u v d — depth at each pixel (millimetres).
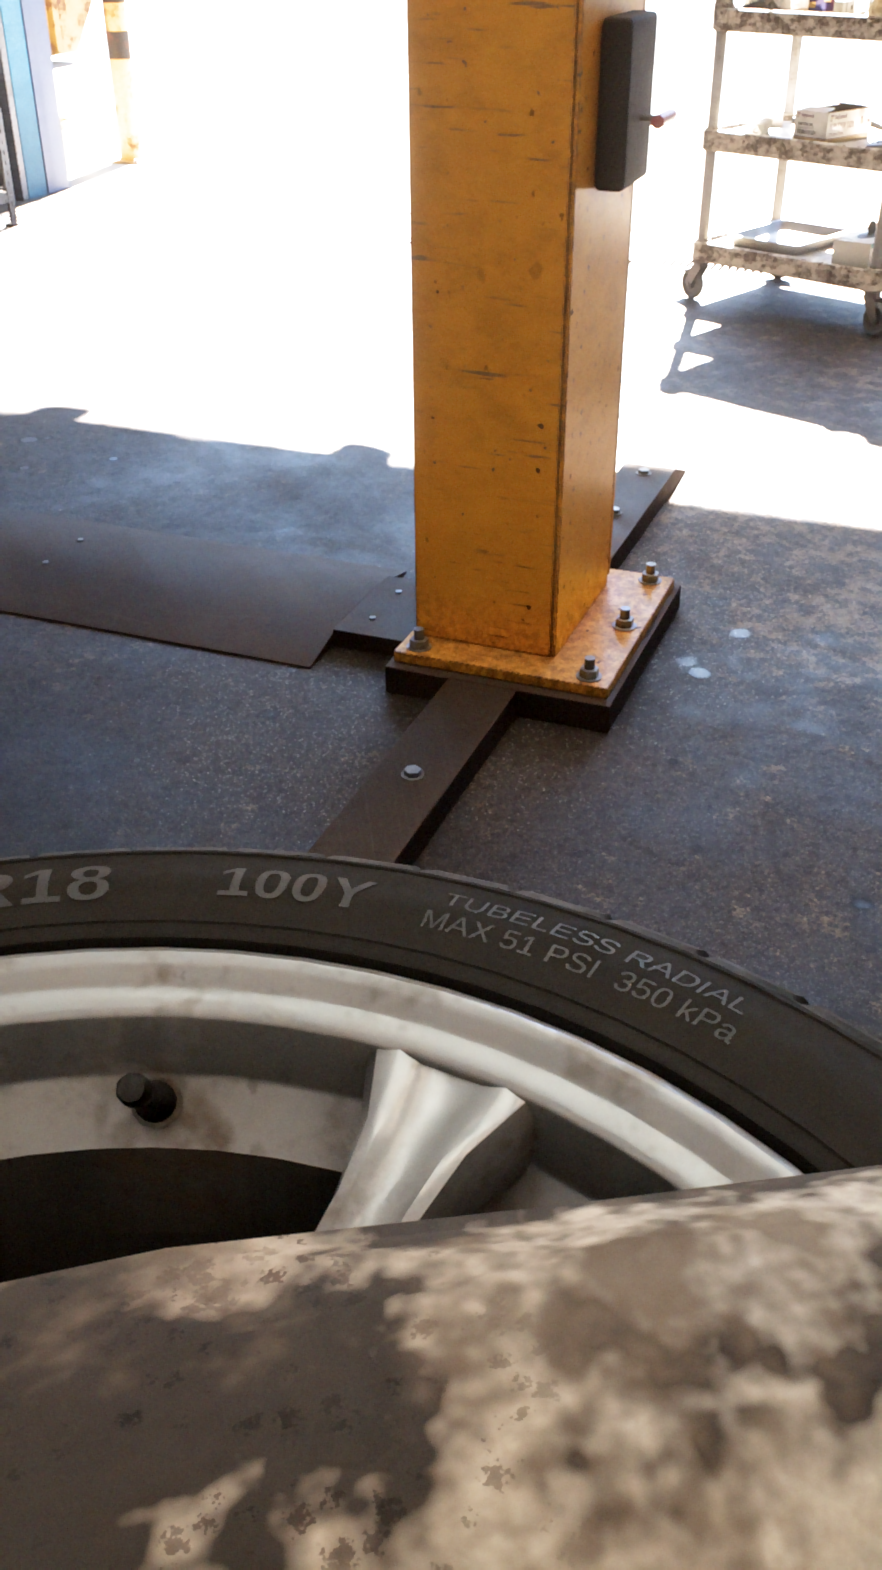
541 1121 416
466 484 2220
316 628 2519
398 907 472
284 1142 451
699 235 4514
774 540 2921
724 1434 210
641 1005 432
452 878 492
